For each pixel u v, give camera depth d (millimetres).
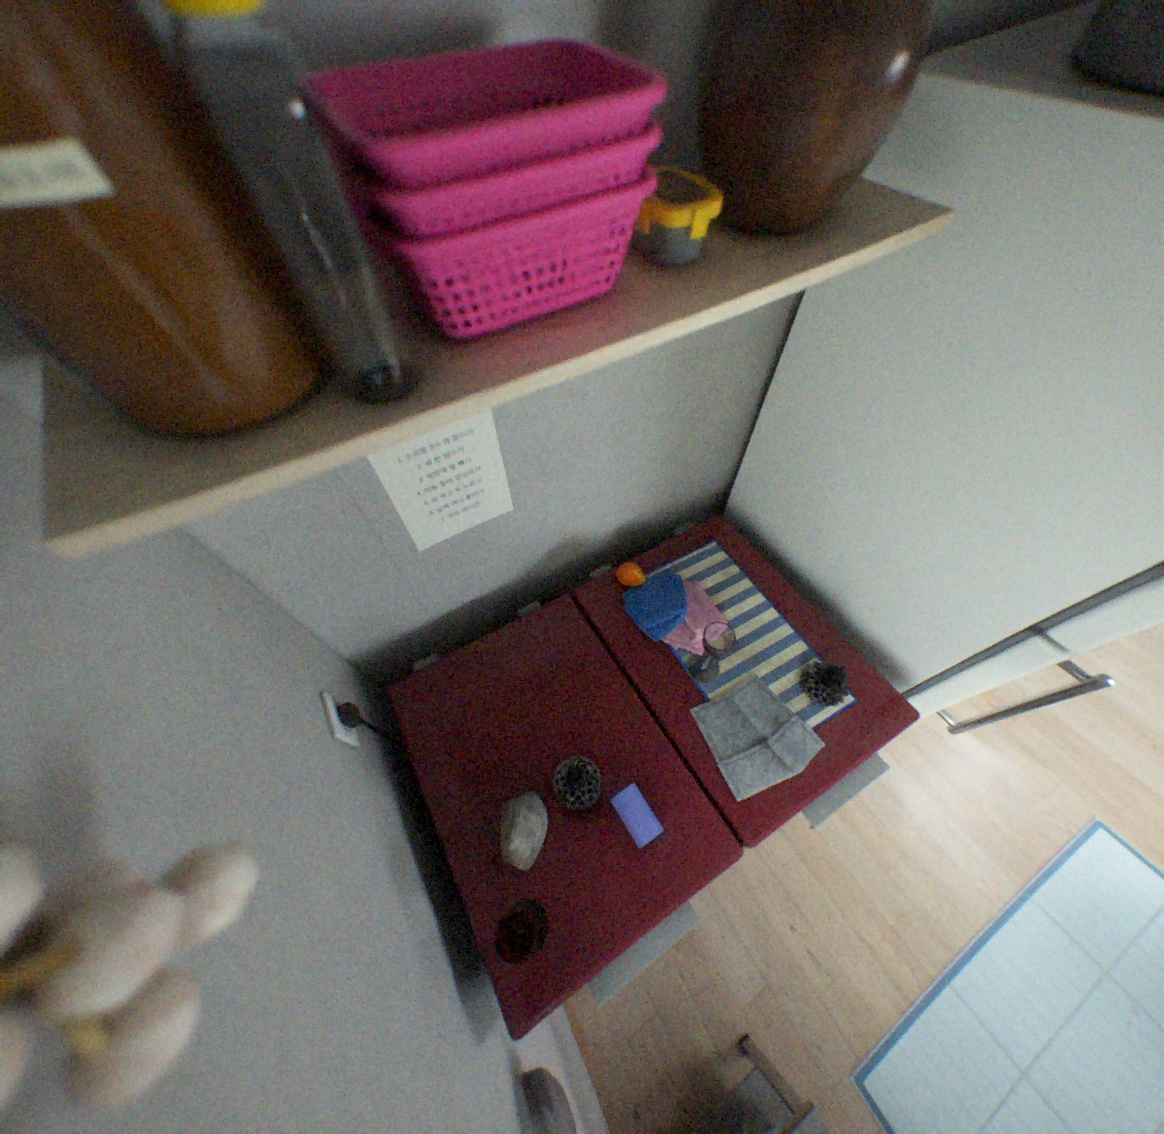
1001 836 1639
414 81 378
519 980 697
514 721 907
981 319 631
